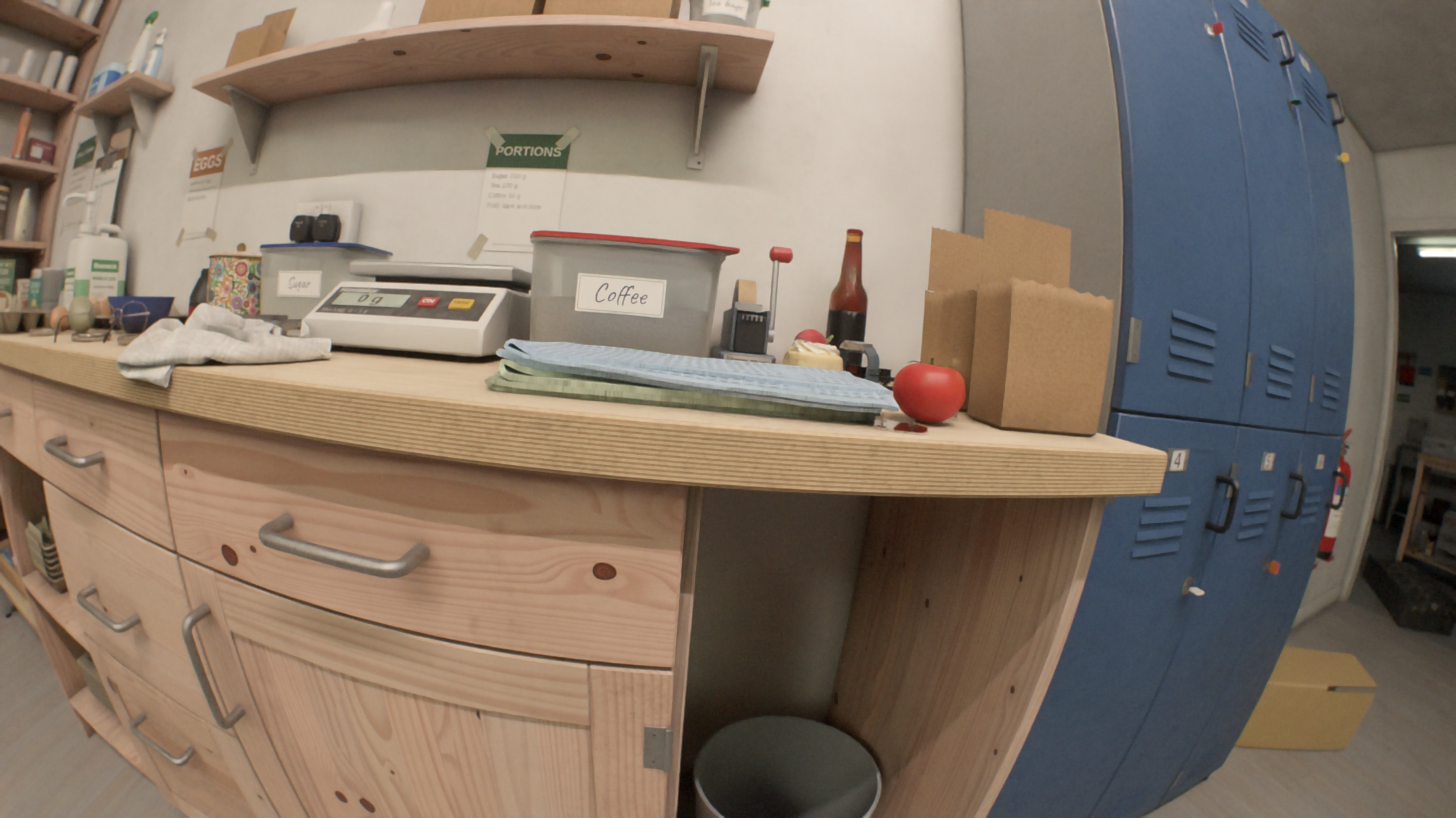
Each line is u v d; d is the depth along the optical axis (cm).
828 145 85.8
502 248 82.1
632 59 72.7
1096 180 52.7
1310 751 58.8
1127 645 54.1
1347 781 38.0
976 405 44.1
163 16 58.6
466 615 32.6
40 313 29.9
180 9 60.0
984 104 78.7
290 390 27.1
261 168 73.5
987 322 43.4
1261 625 60.5
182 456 28.4
